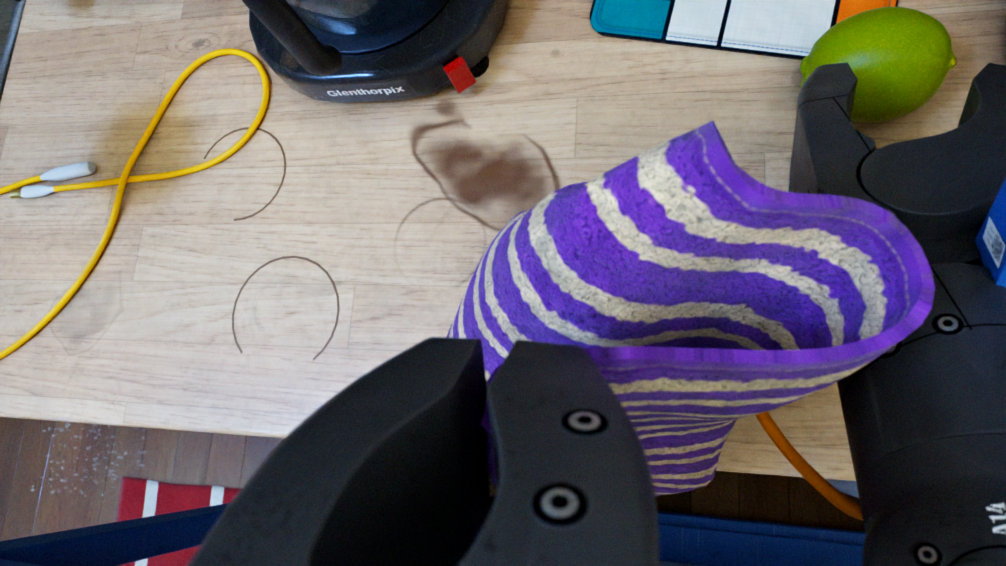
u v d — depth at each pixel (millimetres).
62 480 1479
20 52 548
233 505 101
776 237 181
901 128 379
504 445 111
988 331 203
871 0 397
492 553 91
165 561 1376
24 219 506
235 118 484
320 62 367
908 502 184
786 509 1150
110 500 1442
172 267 466
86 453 1482
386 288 426
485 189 426
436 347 147
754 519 1157
